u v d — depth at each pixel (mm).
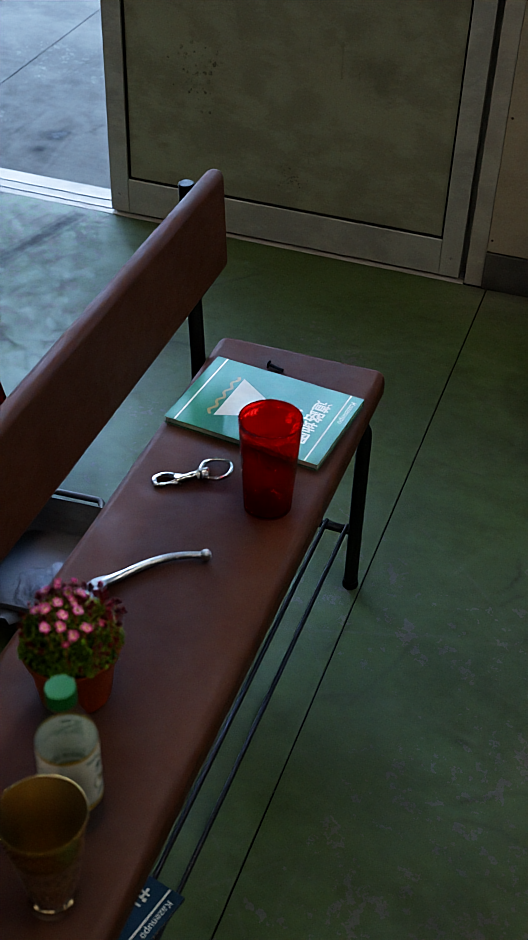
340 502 2457
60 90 3955
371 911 1775
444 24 2756
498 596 2267
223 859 1834
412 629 2199
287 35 2895
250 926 1753
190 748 1441
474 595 2268
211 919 1760
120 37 3031
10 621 2099
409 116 2912
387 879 1816
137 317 1706
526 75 2740
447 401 2724
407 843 1863
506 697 2085
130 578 1650
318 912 1772
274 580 1656
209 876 1812
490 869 1833
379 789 1936
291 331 2922
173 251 1783
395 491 2486
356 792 1931
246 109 3044
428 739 2013
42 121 3774
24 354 2822
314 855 1843
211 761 1792
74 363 1548
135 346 1719
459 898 1795
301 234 3191
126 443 2583
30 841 1265
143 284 1704
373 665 2132
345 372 2026
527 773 1967
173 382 2753
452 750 1998
